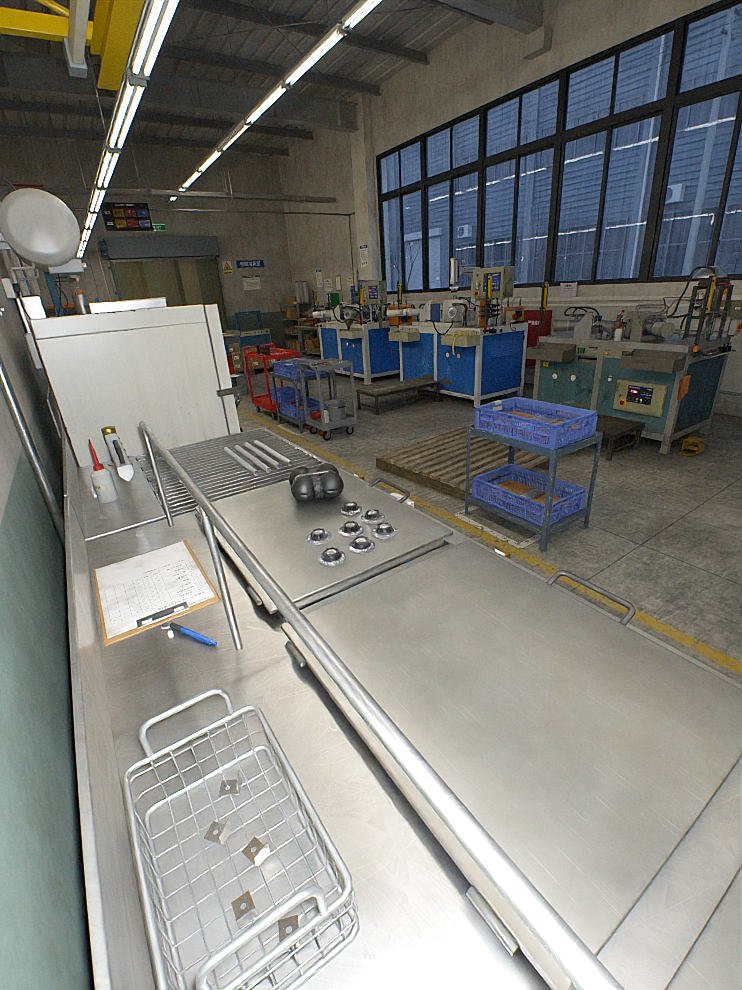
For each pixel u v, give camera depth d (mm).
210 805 543
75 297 2062
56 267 2322
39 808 508
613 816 476
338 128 8157
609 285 5571
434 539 1042
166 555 1099
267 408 5811
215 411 2070
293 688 706
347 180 9332
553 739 565
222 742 624
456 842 464
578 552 2592
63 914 463
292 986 382
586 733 569
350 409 6119
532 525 2657
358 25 5924
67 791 627
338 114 8047
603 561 2493
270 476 1575
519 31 5229
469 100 6413
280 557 1010
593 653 693
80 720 505
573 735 568
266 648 791
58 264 2232
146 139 9275
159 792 561
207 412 2050
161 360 1872
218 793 557
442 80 6686
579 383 4449
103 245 9616
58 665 829
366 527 1115
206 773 582
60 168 9146
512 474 3196
